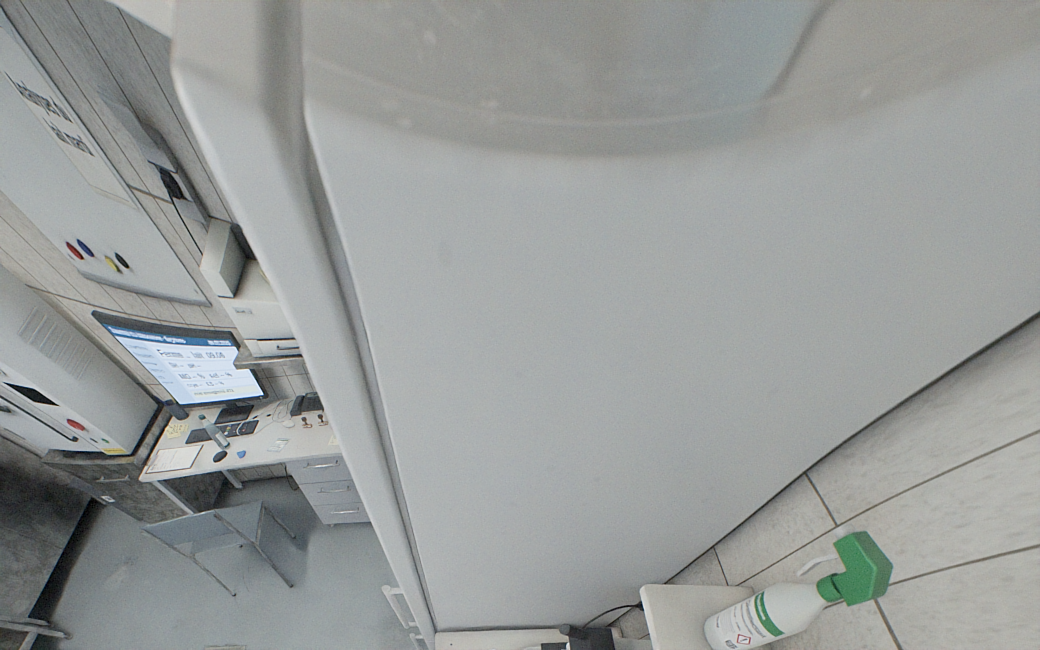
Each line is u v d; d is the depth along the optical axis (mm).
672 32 192
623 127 166
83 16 900
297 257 175
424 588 787
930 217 193
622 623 1085
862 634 340
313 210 167
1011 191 196
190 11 160
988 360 271
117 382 1345
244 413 1573
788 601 338
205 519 1309
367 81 159
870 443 318
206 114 152
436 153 152
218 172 159
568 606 927
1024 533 247
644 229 172
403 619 1066
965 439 270
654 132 165
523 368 258
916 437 291
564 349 237
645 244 176
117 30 900
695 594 522
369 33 169
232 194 162
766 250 186
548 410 309
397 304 198
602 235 172
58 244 1124
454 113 159
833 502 359
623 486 434
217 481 2078
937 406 284
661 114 171
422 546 580
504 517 506
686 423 313
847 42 184
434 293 192
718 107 172
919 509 286
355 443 340
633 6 198
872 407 284
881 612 318
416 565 671
